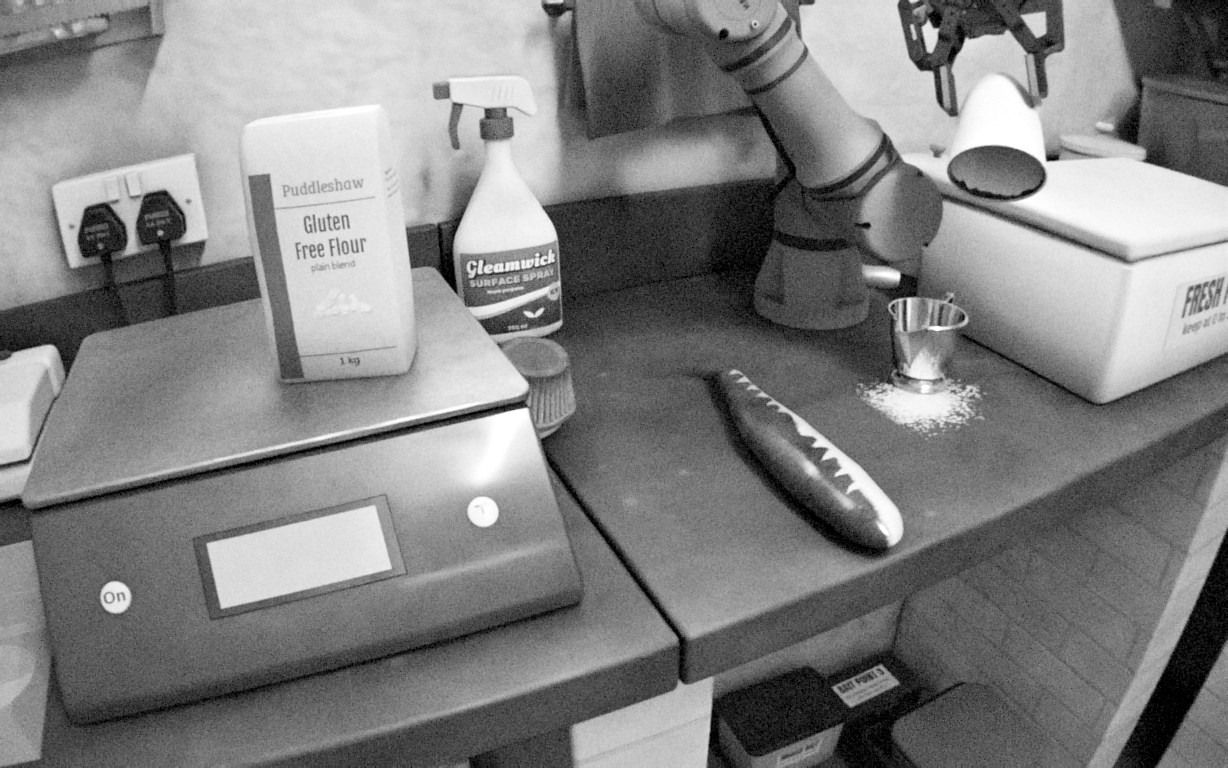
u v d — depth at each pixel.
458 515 0.472
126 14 0.660
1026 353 0.742
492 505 0.476
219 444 0.458
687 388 0.741
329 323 0.504
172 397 0.516
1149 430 0.630
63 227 0.687
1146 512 0.962
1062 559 1.122
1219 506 0.884
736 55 0.623
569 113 0.884
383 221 0.486
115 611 0.400
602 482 0.610
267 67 0.741
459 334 0.589
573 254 0.932
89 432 0.475
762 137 0.989
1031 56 0.546
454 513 0.472
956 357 0.778
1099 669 1.069
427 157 0.844
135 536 0.418
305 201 0.471
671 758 0.590
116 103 0.693
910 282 0.973
